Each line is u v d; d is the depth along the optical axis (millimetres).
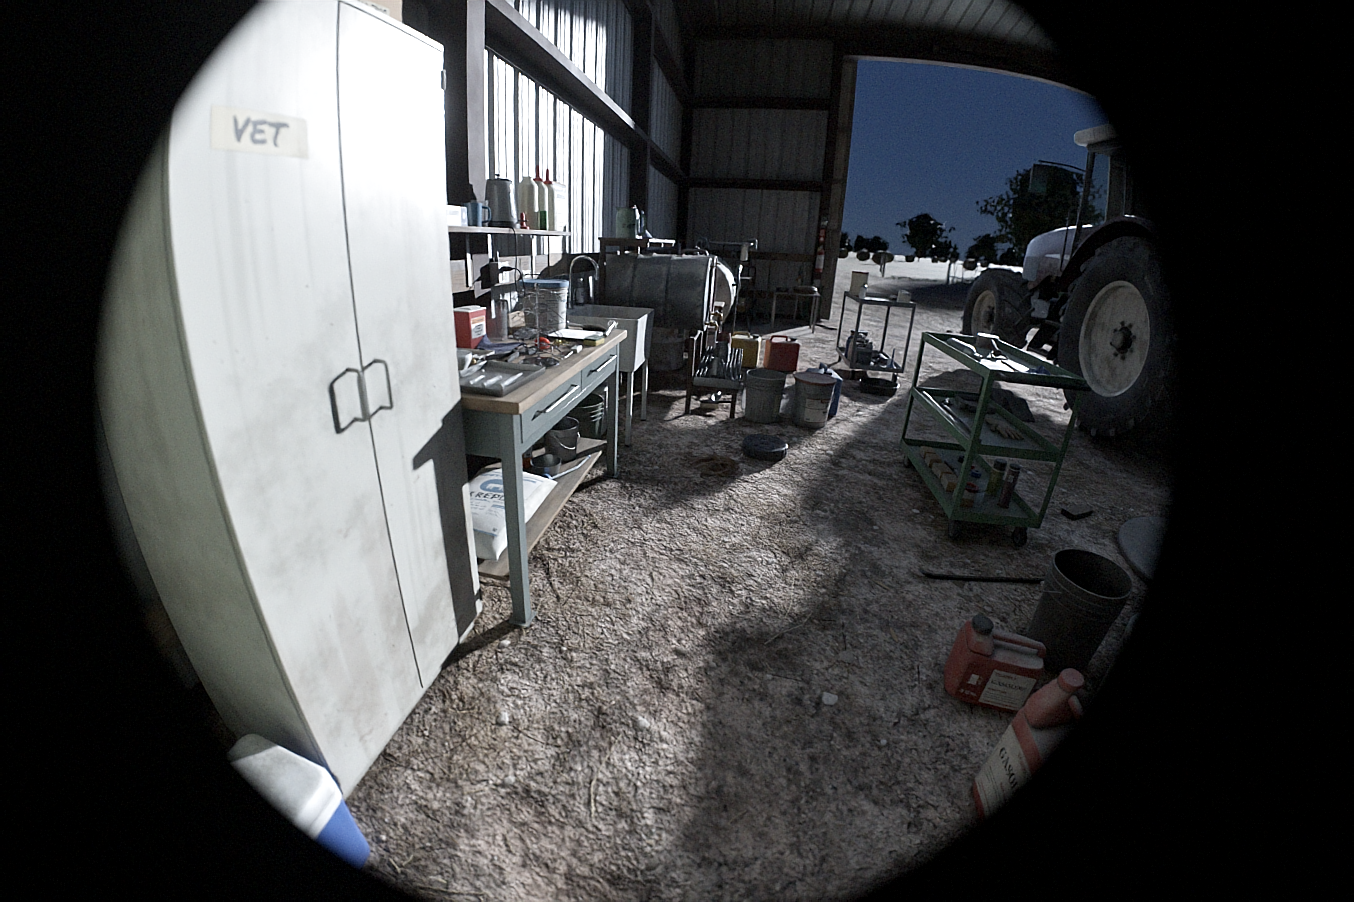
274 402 789
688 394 3781
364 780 1082
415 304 1144
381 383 1058
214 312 661
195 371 640
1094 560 1487
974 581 1925
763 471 2906
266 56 654
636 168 5411
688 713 1359
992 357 2367
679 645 1614
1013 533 2191
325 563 930
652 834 1023
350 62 834
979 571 1989
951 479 2439
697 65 8077
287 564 835
